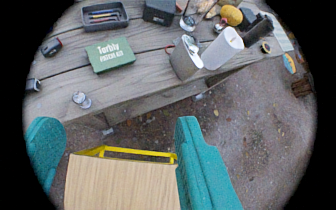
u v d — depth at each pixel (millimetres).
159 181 439
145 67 372
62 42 307
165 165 456
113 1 377
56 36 303
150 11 362
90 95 312
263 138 1567
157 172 443
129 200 398
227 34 348
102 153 859
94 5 325
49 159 64
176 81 397
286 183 1619
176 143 82
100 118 605
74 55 314
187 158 55
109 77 335
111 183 390
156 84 374
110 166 399
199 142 61
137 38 381
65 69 301
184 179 63
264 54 589
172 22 435
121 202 389
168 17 384
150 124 1136
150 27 402
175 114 1230
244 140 1447
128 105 867
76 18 329
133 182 412
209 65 427
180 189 65
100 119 592
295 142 1831
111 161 403
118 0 383
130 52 335
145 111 896
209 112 1357
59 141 75
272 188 1497
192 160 54
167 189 443
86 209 351
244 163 1397
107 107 325
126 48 333
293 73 2192
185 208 58
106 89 327
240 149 1411
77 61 314
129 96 343
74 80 305
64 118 284
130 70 356
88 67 321
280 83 1925
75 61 312
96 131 981
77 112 296
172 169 461
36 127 58
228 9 476
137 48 375
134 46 373
